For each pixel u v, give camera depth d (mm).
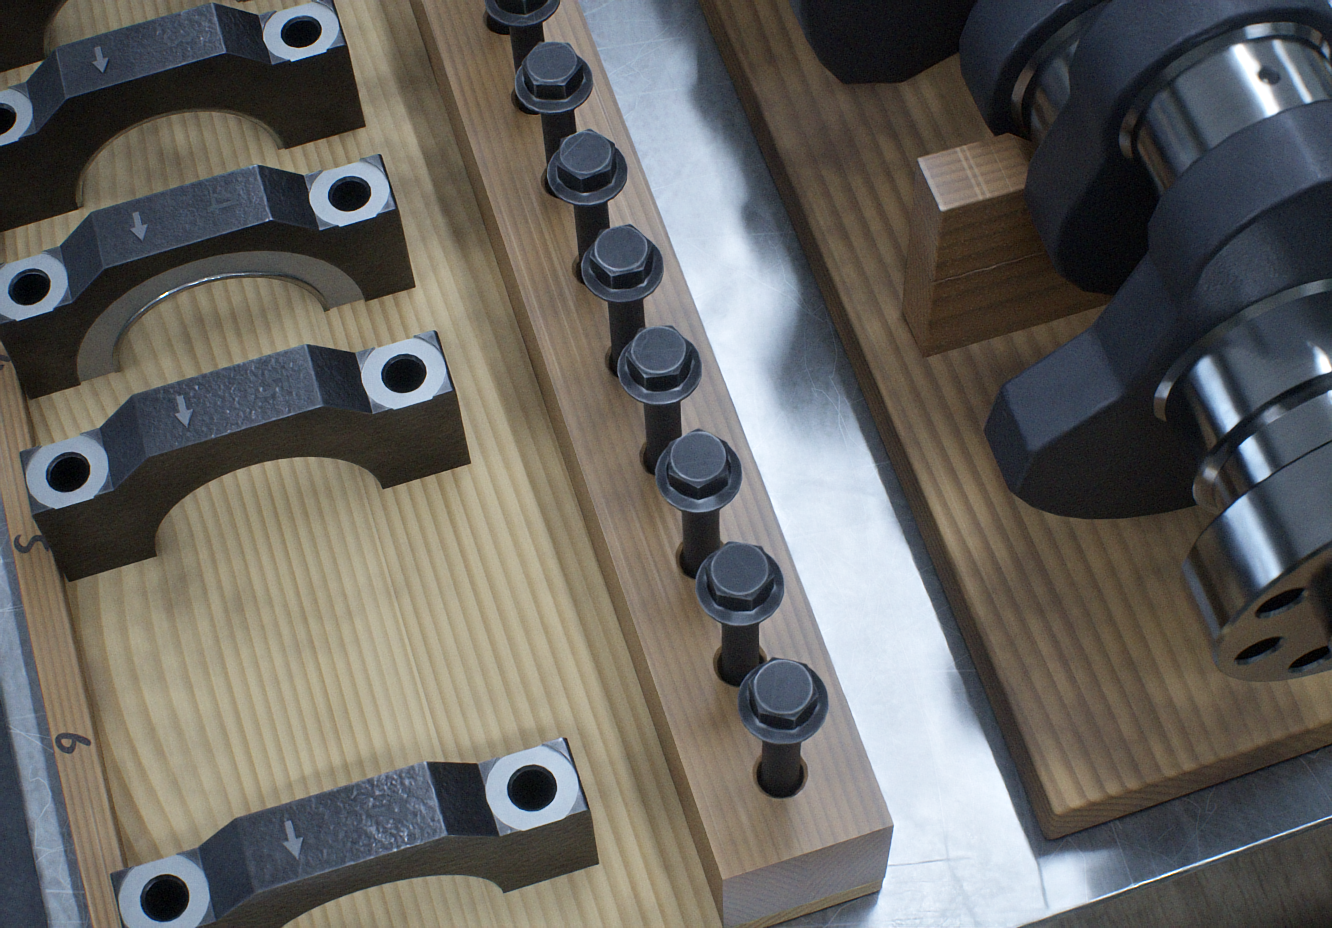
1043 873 619
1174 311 541
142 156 725
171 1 755
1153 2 534
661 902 609
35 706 650
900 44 656
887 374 667
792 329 701
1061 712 617
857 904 617
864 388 684
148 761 630
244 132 728
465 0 700
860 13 638
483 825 574
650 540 613
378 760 629
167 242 647
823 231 691
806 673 536
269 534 662
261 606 652
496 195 666
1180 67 533
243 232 650
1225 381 544
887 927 614
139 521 641
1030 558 639
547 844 590
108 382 687
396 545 659
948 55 667
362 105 732
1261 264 527
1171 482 614
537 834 582
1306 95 524
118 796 626
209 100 694
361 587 654
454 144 724
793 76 718
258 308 698
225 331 694
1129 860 620
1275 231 515
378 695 638
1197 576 537
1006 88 604
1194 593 541
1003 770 634
